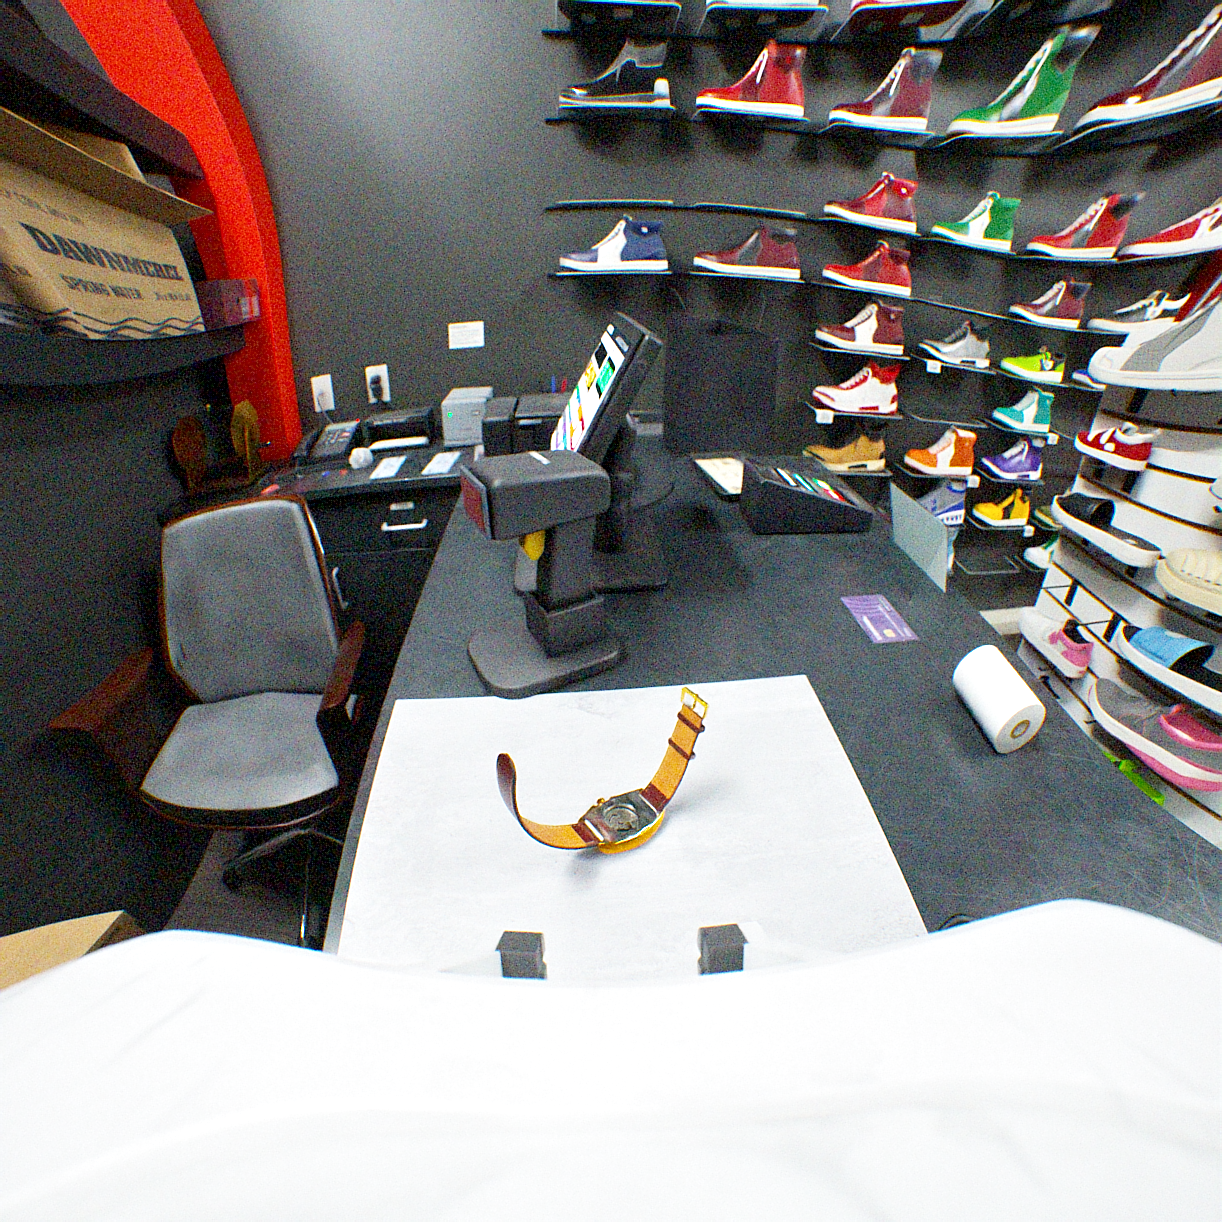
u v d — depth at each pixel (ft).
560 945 0.950
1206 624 2.596
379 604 5.008
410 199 4.365
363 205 4.314
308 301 4.736
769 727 1.447
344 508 4.486
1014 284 5.173
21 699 2.919
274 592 3.903
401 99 3.872
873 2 3.599
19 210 2.543
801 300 5.285
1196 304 5.220
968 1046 0.165
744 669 1.665
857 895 1.013
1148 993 0.192
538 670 1.584
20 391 3.047
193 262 4.311
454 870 1.085
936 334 5.508
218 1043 0.174
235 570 3.763
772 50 3.654
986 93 4.234
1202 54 4.074
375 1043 0.179
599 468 1.416
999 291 5.218
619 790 1.282
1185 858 0.992
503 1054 0.183
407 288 4.860
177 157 3.498
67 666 3.169
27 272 2.556
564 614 1.584
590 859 1.123
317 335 4.950
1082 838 1.044
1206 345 2.334
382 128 3.968
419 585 4.950
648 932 0.977
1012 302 5.288
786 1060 0.172
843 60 4.010
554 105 4.043
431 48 3.724
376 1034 0.186
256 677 4.115
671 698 1.549
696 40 3.856
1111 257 5.038
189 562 3.624
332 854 4.679
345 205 4.282
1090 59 4.248
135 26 3.401
